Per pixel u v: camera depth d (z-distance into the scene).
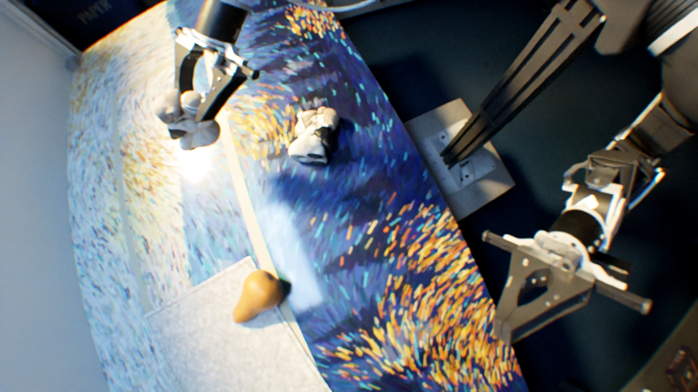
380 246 0.463
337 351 0.417
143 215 0.478
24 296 0.297
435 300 0.438
